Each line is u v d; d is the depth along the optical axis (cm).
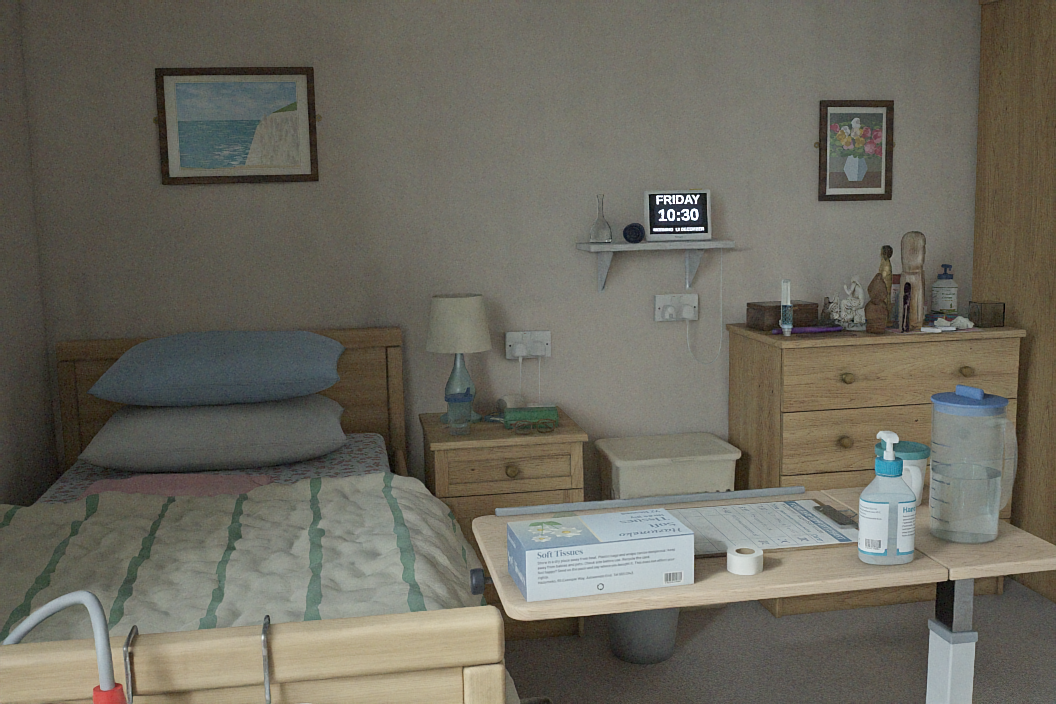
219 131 308.6
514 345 330.5
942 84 347.1
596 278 335.9
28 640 152.4
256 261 316.5
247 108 309.1
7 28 282.8
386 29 313.5
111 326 311.9
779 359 304.9
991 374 314.6
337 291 322.1
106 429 268.2
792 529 155.3
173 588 172.8
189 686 115.6
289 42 309.2
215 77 306.2
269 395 271.7
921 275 314.8
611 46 326.0
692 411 348.1
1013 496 339.6
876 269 352.4
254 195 313.7
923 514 162.2
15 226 283.6
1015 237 332.4
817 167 343.5
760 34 333.8
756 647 295.9
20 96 292.6
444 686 122.1
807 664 284.2
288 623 120.3
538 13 320.6
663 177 334.9
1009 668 277.7
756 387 323.2
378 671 119.3
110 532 202.3
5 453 266.7
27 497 283.1
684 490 315.2
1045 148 315.6
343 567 182.8
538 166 327.4
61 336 309.8
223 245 314.2
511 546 138.2
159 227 310.3
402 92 317.0
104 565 182.8
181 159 307.9
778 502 169.1
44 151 301.5
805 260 347.5
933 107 347.7
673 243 318.0
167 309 314.0
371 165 318.5
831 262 349.2
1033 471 328.8
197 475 256.6
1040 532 326.5
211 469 272.7
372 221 320.9
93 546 197.4
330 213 318.4
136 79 303.2
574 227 332.2
